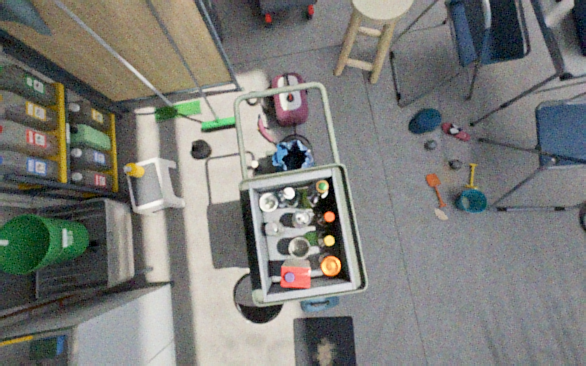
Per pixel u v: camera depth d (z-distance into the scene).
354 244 0.995
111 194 1.856
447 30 2.052
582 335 1.682
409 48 2.051
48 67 1.842
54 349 0.970
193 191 1.992
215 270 1.891
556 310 1.711
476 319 1.730
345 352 1.745
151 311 1.526
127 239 1.669
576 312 1.703
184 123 2.082
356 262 0.984
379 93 2.011
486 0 1.201
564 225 1.783
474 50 1.573
